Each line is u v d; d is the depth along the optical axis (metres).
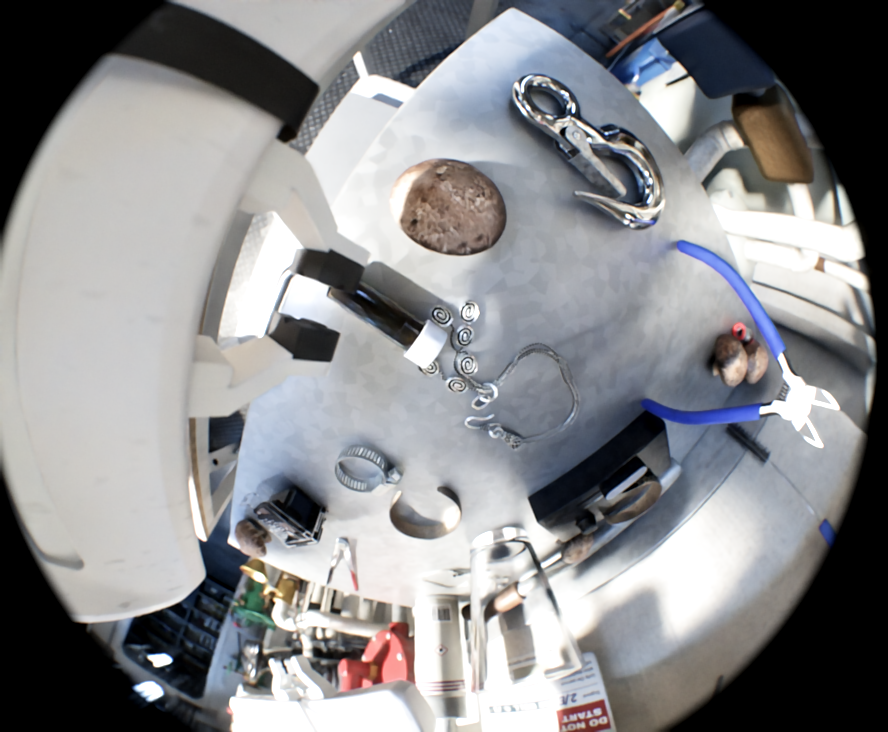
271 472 0.175
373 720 0.055
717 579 0.079
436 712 0.105
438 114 0.095
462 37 0.557
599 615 0.165
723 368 0.128
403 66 0.628
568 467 0.180
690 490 0.171
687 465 0.190
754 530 0.073
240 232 0.174
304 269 0.068
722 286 0.126
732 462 0.137
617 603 0.159
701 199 0.102
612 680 0.077
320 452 0.166
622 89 0.078
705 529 0.129
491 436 0.164
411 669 0.230
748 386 0.148
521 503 0.194
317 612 0.424
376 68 0.625
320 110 0.689
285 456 0.168
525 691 0.132
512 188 0.110
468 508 0.192
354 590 0.273
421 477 0.176
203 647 1.326
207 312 0.183
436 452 0.167
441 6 0.459
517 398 0.153
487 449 0.168
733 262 0.118
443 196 0.082
